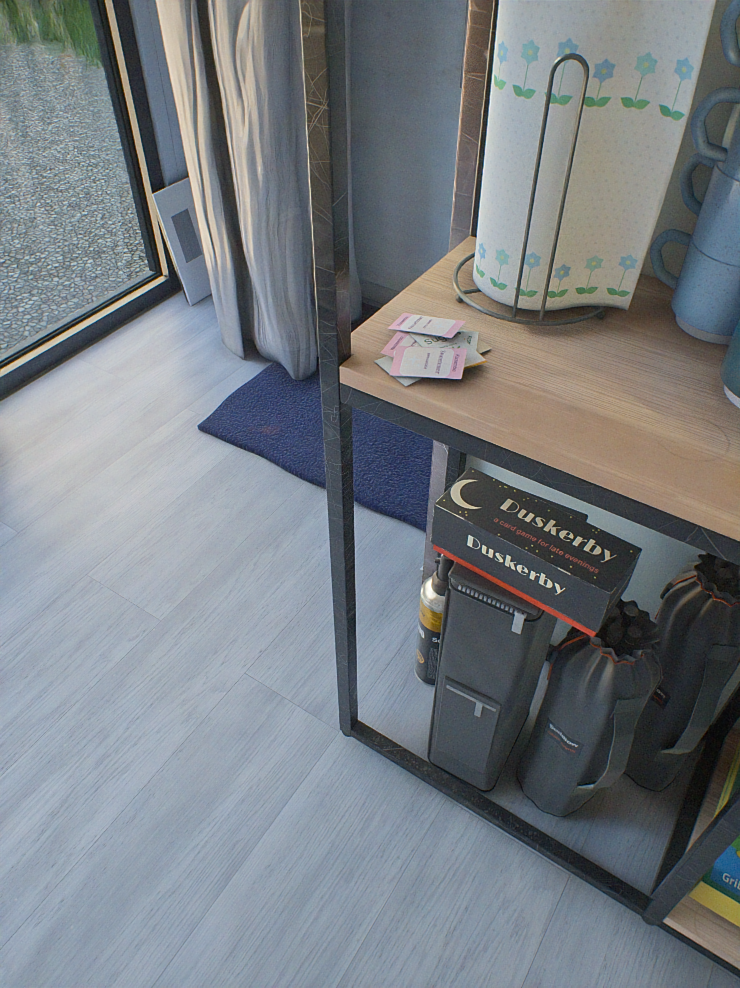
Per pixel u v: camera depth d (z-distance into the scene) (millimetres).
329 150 511
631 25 509
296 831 1009
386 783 1056
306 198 1535
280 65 1308
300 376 1712
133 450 1563
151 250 1955
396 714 1132
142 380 1739
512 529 719
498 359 642
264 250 1517
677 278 680
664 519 540
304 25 466
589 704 813
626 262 642
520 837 985
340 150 519
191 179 1530
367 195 1776
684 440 565
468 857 985
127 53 1625
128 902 947
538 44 537
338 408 668
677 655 858
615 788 1051
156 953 907
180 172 1865
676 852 964
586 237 630
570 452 556
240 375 1752
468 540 743
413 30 1483
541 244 631
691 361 639
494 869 974
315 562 1345
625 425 578
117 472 1515
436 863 980
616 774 851
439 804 1035
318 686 1166
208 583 1311
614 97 545
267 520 1420
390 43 1525
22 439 1589
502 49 561
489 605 766
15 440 1586
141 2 1593
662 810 1029
